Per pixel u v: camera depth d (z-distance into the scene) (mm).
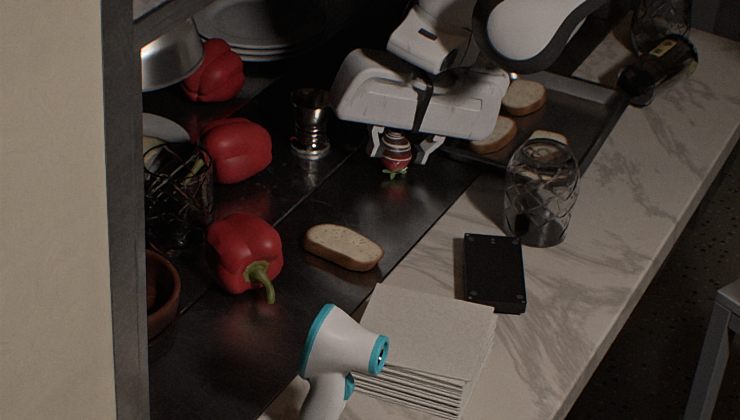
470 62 1585
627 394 2929
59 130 902
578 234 1625
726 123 1856
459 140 1766
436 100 1632
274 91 1846
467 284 1504
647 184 1720
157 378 1389
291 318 1474
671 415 2885
